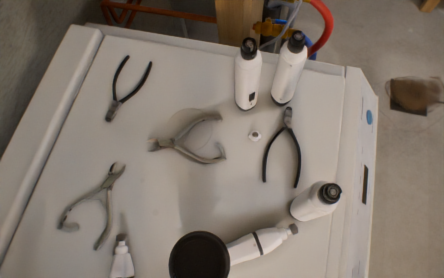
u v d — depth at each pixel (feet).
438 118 4.984
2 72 1.984
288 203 1.481
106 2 2.566
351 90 1.778
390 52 5.519
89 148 1.632
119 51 1.870
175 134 1.644
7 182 1.525
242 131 1.636
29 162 1.562
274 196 1.497
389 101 5.139
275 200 1.489
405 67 5.385
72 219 1.491
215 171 1.557
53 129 1.654
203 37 5.804
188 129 1.632
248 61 1.241
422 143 4.830
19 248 1.445
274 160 1.567
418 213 4.418
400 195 4.531
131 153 1.612
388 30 5.712
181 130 1.652
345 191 1.555
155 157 1.598
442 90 5.181
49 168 1.597
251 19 2.198
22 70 2.149
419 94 5.170
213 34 5.822
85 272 1.394
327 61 5.493
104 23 3.054
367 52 5.536
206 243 1.006
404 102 5.119
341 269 1.415
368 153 1.822
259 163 1.564
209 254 0.992
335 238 1.416
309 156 1.568
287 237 1.362
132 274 1.327
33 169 1.561
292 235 1.424
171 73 1.794
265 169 1.527
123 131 1.663
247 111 1.680
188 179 1.547
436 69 5.347
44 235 1.465
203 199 1.505
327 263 1.377
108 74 1.809
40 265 1.412
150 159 1.595
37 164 1.581
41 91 1.725
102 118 1.698
